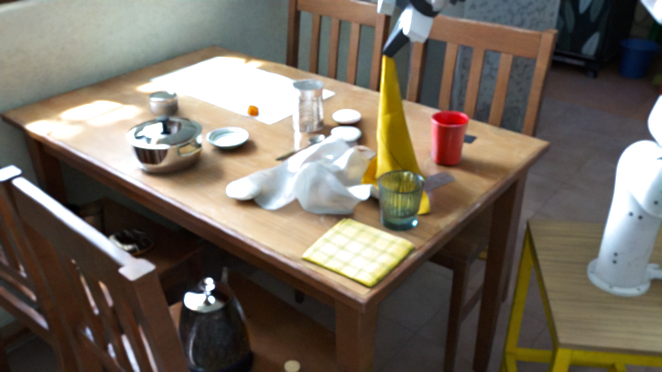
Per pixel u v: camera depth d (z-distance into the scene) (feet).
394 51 3.886
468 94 6.238
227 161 4.699
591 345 3.918
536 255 4.734
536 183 9.332
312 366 4.264
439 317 6.843
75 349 4.130
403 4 3.596
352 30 6.814
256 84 6.036
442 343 6.506
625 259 4.228
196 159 4.633
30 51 5.619
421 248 3.758
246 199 4.234
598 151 10.219
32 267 4.183
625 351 3.906
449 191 4.321
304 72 6.327
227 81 6.103
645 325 4.067
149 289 2.703
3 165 5.764
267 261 3.765
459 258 5.363
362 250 3.704
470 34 6.018
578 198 8.966
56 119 5.353
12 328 6.364
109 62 6.271
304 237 3.851
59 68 5.883
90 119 5.352
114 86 6.005
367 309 3.386
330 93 5.839
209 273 7.505
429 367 6.223
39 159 5.607
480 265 7.632
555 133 10.799
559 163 9.869
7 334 5.717
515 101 10.041
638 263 4.230
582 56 13.078
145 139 4.469
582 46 12.778
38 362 6.286
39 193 3.249
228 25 7.329
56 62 5.841
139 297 2.678
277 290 7.236
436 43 9.907
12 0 5.458
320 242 3.759
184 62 6.587
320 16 7.053
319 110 5.073
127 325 3.185
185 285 7.323
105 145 4.930
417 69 6.426
